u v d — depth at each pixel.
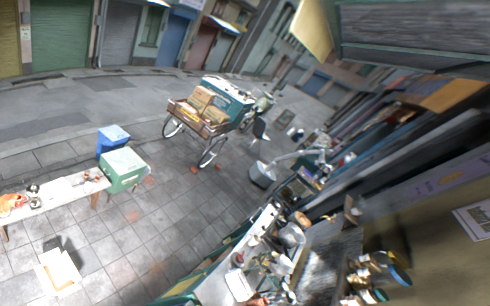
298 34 0.300
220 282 0.990
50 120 3.544
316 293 0.638
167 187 2.551
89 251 2.022
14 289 1.788
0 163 2.846
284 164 3.041
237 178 2.691
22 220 2.264
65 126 3.422
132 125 3.510
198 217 2.231
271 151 3.338
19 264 1.945
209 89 2.242
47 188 1.990
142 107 4.034
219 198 2.419
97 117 3.644
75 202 2.410
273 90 3.943
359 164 1.168
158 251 1.982
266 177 2.354
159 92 4.732
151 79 5.448
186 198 2.428
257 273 0.982
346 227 0.779
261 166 2.495
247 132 3.803
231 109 2.045
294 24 0.263
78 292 1.765
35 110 3.799
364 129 1.442
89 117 3.635
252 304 0.815
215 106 2.269
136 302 1.667
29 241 2.103
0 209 1.821
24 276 1.869
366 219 0.654
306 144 3.286
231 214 2.239
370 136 1.415
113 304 1.674
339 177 1.405
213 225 2.142
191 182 2.615
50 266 1.921
